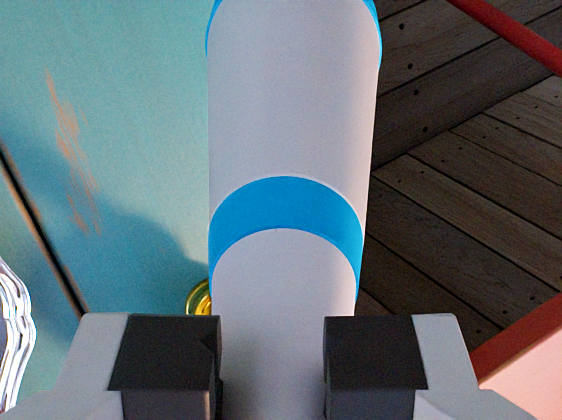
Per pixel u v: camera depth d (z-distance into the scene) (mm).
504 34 950
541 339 696
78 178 437
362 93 168
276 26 172
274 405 99
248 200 129
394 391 87
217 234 130
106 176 445
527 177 1615
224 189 136
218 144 149
